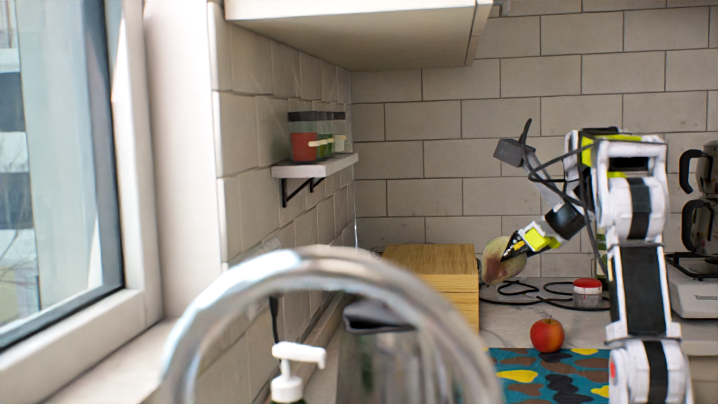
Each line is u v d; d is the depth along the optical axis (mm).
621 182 876
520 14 1824
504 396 1104
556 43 1819
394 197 1930
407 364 779
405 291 398
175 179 859
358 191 1943
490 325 1479
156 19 839
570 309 1577
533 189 1873
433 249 1667
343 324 829
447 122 1885
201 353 428
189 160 854
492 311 1583
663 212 854
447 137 1890
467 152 1886
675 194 1821
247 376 936
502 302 1634
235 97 905
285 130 1168
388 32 1043
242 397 913
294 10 842
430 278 1405
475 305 1399
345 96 1815
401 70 1886
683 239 1503
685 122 1796
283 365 726
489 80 1855
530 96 1846
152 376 679
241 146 926
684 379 796
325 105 1532
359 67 1749
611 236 886
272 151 1083
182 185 859
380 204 1939
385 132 1913
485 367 399
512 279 1876
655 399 808
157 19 838
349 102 1882
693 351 1337
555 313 1550
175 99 847
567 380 1160
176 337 425
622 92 1810
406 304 399
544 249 1185
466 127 1879
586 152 999
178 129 851
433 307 397
